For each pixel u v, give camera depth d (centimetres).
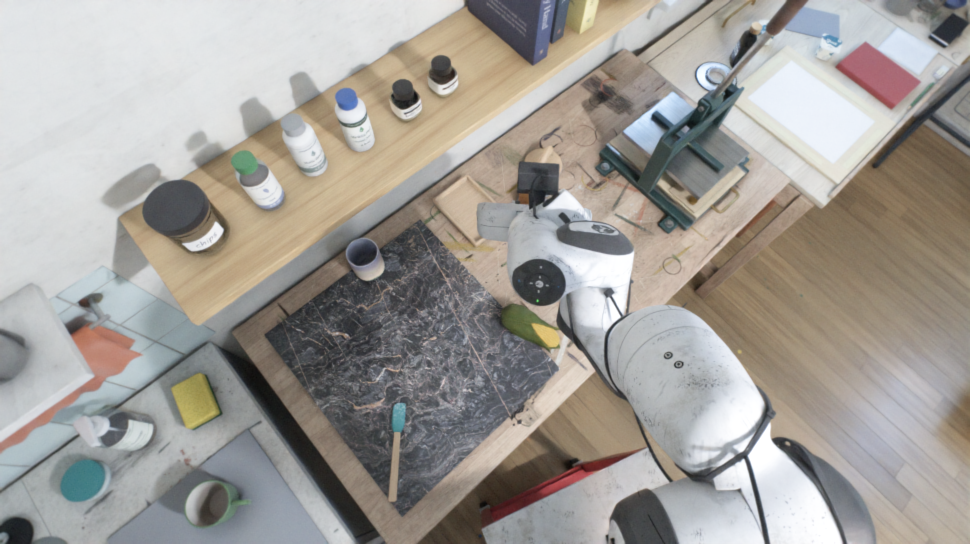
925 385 205.0
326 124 81.7
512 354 115.0
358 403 109.4
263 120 80.1
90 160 65.3
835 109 153.8
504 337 116.4
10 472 97.1
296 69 77.5
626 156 133.4
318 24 74.6
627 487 103.2
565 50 90.1
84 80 58.1
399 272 121.4
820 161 146.0
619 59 150.9
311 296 118.5
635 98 145.4
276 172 77.9
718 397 42.3
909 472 191.6
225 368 109.3
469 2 90.8
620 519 43.4
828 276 222.0
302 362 112.2
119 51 58.5
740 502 41.6
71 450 101.7
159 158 72.1
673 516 41.7
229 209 75.1
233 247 72.8
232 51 68.2
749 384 44.4
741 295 216.6
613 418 194.6
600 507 101.6
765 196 134.6
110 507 98.1
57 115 58.7
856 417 198.8
